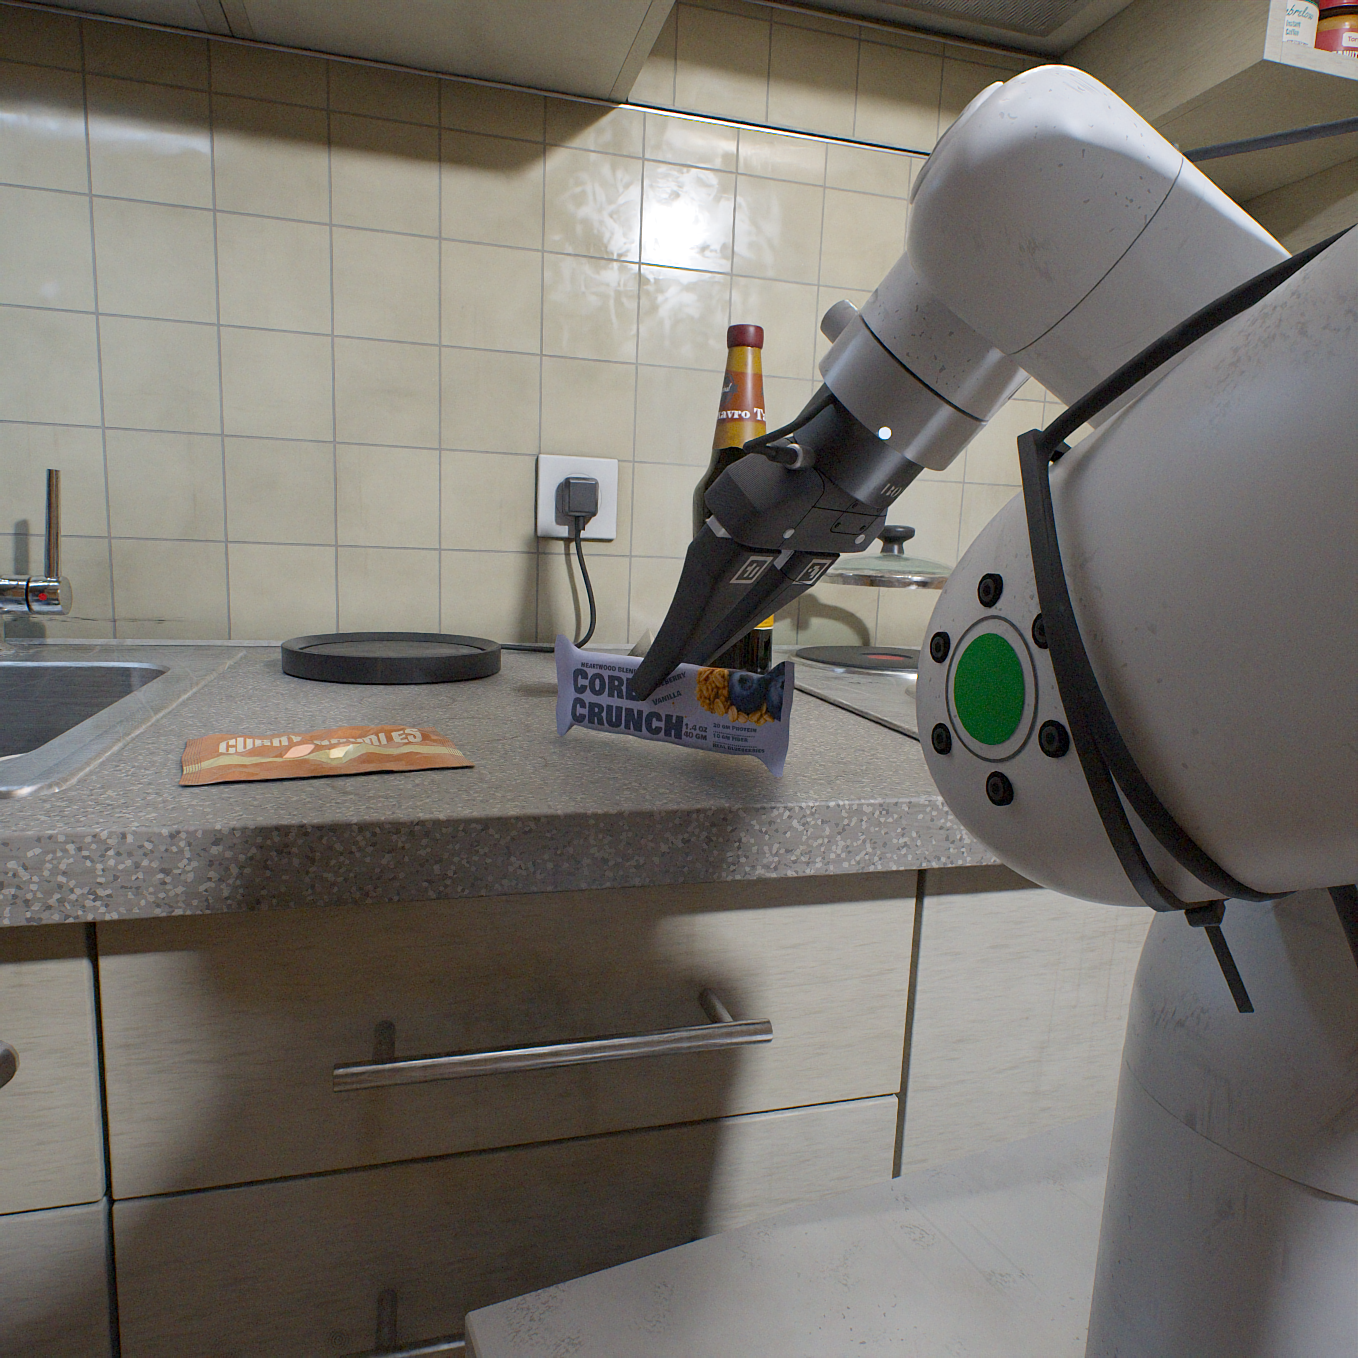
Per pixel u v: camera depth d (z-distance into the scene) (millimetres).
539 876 420
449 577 970
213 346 878
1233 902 249
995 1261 396
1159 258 279
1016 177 274
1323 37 922
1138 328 288
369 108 881
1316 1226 216
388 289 911
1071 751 176
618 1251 499
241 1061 429
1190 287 282
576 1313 361
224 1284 444
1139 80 949
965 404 387
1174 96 905
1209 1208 232
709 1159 505
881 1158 536
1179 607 151
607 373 980
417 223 908
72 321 845
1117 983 562
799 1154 520
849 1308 369
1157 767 160
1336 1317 216
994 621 196
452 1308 478
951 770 212
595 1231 493
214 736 506
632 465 1002
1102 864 180
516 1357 341
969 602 206
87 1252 425
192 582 906
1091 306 288
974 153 276
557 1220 486
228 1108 431
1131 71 959
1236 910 247
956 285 303
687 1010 487
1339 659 129
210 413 887
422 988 447
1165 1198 243
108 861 371
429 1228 468
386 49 856
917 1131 540
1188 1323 238
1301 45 819
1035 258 284
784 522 419
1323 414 130
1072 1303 376
